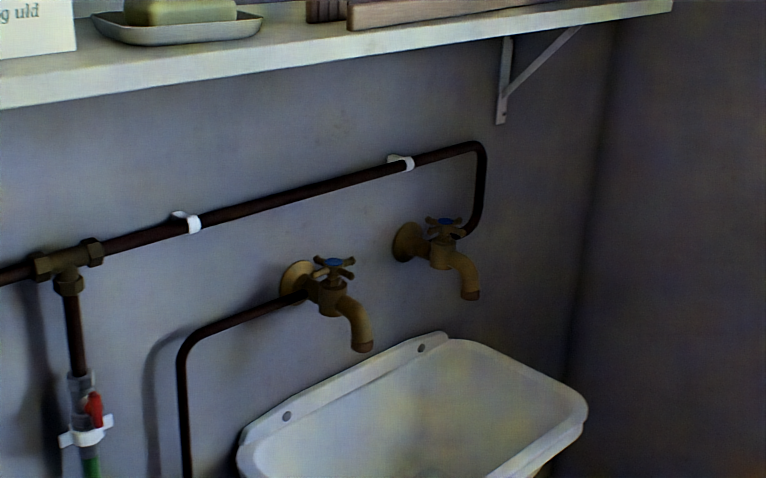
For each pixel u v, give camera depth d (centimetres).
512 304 140.1
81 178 76.3
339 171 100.3
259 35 66.0
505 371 121.3
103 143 76.8
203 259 89.4
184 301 89.3
